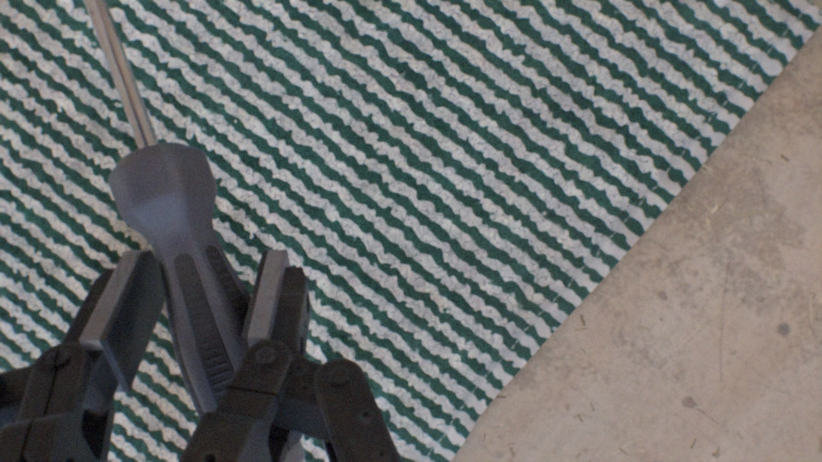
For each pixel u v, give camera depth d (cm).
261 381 14.5
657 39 24.1
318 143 25.1
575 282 25.0
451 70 24.6
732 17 23.9
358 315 25.6
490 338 25.3
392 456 13.0
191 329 17.4
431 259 25.2
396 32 24.6
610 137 24.5
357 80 24.9
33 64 25.6
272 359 14.8
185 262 17.7
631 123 24.4
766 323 25.1
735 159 24.7
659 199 24.5
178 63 25.2
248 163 25.4
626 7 24.1
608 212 24.7
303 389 14.8
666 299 25.3
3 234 26.2
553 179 24.7
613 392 25.7
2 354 26.5
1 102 25.7
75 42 25.4
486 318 25.3
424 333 25.5
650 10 24.0
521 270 25.1
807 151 24.5
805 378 25.2
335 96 25.0
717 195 24.8
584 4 24.2
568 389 25.8
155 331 26.1
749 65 24.0
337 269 25.5
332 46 24.8
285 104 25.1
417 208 25.1
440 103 24.7
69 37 25.4
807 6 23.7
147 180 17.2
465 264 25.2
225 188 25.5
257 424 13.2
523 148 24.7
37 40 25.5
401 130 24.9
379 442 13.3
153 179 17.2
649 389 25.6
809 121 24.4
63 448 12.9
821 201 24.6
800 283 24.9
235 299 18.1
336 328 25.7
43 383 14.4
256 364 14.9
